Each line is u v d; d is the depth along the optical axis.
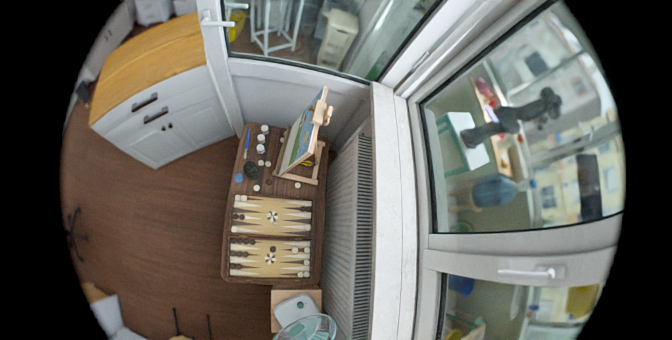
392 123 0.725
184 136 0.954
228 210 0.797
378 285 0.531
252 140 0.924
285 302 0.741
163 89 0.563
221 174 1.214
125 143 0.601
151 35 0.495
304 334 0.520
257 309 1.061
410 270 0.586
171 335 0.711
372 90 0.746
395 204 0.629
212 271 1.020
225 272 0.715
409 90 0.745
